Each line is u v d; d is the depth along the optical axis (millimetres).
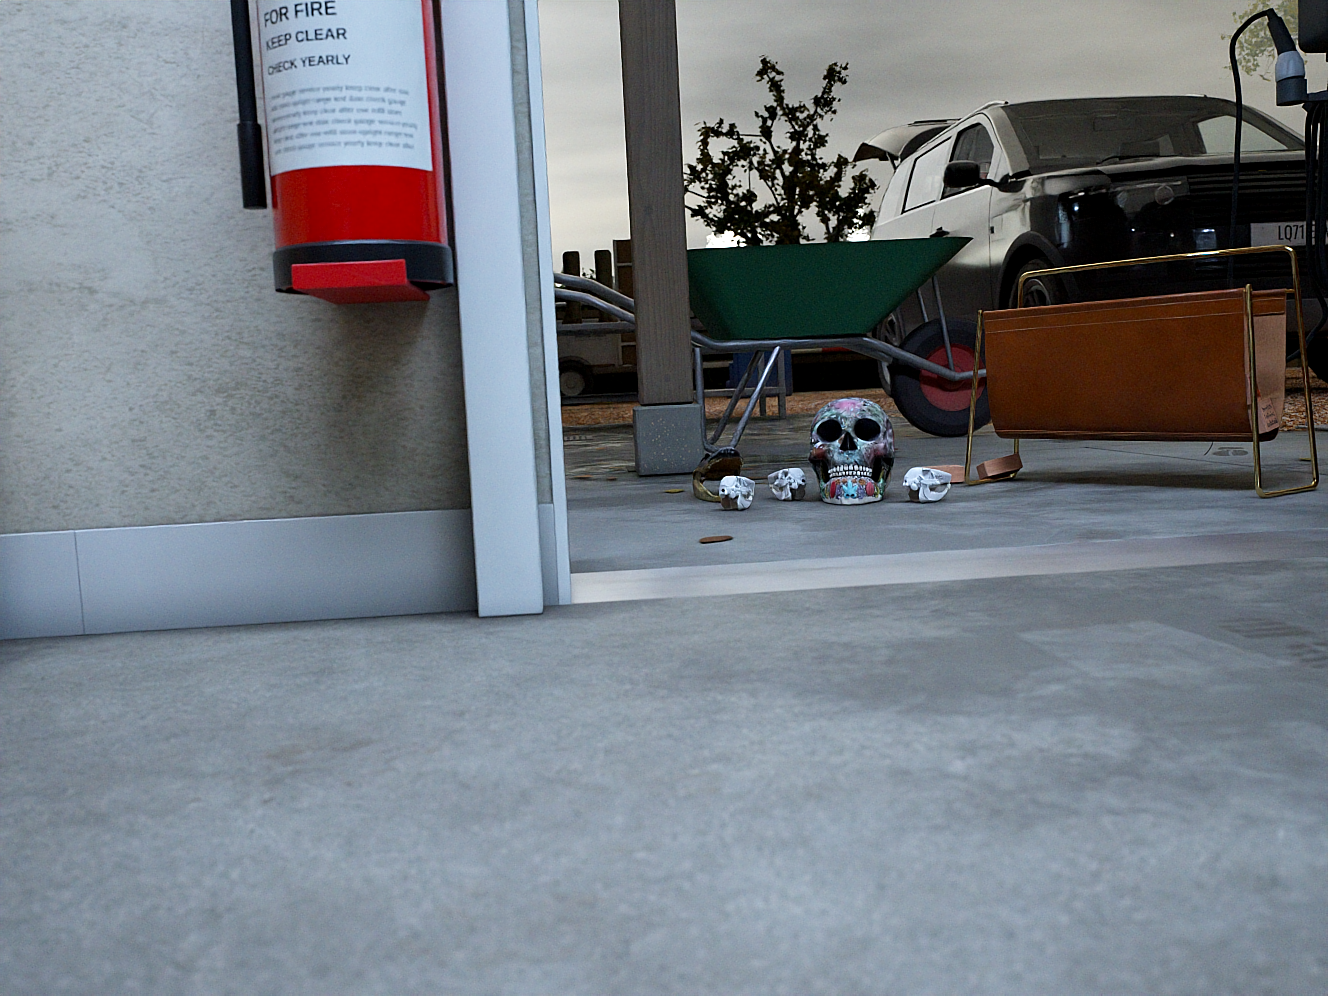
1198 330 1878
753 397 3606
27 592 1176
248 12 1047
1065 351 2063
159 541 1182
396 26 1014
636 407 2859
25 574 1174
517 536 1162
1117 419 2014
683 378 2831
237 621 1194
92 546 1177
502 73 1124
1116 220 5882
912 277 3561
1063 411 2088
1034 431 2150
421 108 1037
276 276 1045
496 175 1131
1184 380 1907
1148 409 1965
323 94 998
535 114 1174
